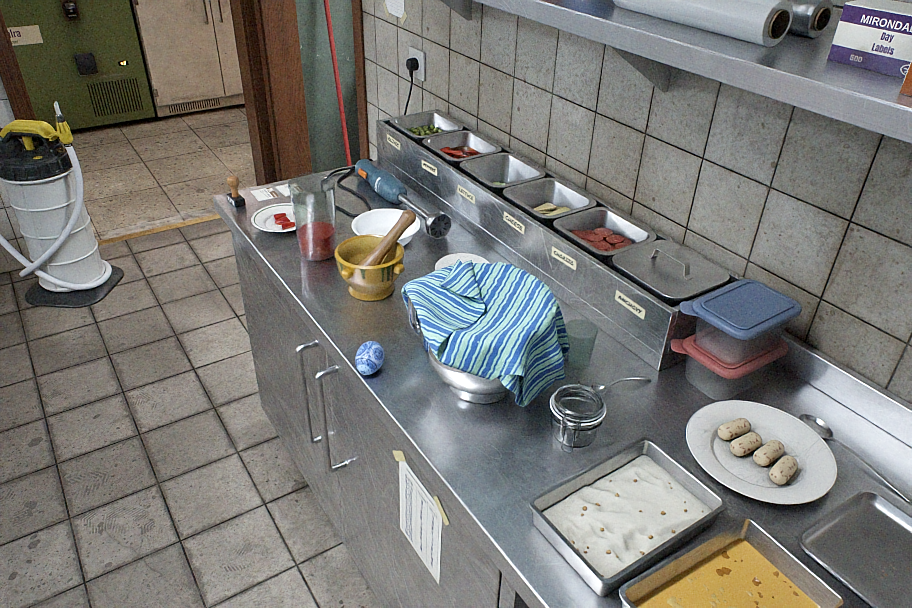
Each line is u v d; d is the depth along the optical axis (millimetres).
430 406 1204
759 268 1318
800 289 1259
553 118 1689
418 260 1606
